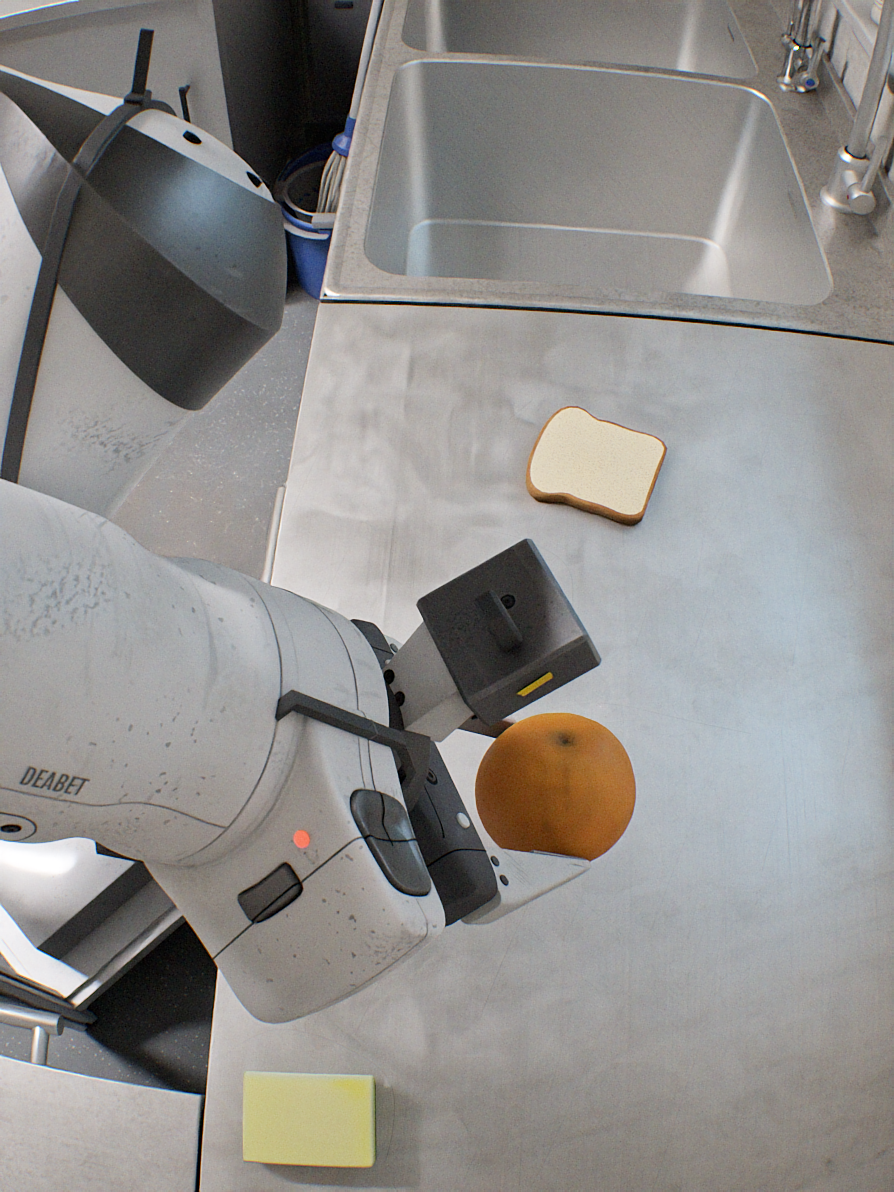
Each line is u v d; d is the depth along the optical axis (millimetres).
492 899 343
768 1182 622
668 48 1688
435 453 941
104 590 221
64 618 209
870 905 729
